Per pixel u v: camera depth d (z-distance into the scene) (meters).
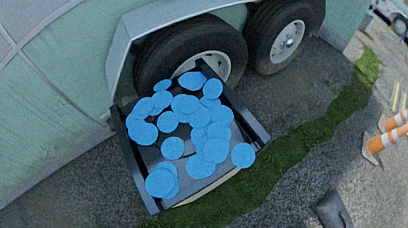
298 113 1.123
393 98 1.116
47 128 0.674
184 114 0.492
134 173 0.380
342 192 0.796
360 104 1.127
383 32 1.906
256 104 1.179
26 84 0.432
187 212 0.850
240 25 0.966
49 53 0.441
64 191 0.880
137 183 0.367
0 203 0.587
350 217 0.638
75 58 0.549
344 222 0.615
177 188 0.386
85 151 1.046
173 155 0.430
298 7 0.740
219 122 0.456
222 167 0.414
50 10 0.328
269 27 0.804
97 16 0.483
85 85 0.685
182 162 0.422
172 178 0.391
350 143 0.961
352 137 0.982
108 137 1.100
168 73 0.674
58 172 0.955
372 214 0.644
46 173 0.896
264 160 0.979
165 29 0.608
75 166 0.988
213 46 0.691
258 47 0.913
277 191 0.867
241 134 0.452
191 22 0.601
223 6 0.509
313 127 1.061
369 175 0.805
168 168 0.411
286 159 0.968
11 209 0.677
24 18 0.264
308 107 1.143
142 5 0.564
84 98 0.735
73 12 0.402
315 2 0.886
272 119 1.113
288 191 0.864
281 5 0.754
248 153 0.424
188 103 0.502
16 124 0.486
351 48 1.550
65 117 0.725
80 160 1.014
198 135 0.448
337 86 1.236
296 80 1.278
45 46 0.408
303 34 1.046
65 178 0.934
